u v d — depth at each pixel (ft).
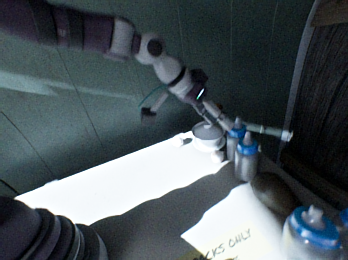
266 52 2.531
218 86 2.496
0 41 1.541
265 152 3.629
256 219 1.282
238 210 1.354
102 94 1.986
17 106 1.753
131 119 2.245
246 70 2.546
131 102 2.146
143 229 1.345
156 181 1.685
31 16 0.635
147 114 1.032
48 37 0.665
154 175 1.747
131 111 2.197
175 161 1.854
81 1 1.575
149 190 1.617
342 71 2.547
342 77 2.565
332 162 3.051
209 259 1.131
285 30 2.480
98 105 2.023
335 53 2.552
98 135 2.184
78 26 0.699
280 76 2.837
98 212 1.515
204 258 1.139
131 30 0.811
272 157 3.808
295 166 3.580
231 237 1.212
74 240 0.996
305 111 3.151
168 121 2.457
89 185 1.769
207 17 2.021
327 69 2.666
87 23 0.716
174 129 2.556
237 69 2.483
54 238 0.919
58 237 0.947
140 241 1.279
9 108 1.742
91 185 1.766
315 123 3.062
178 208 1.439
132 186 1.681
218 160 1.698
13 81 1.661
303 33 2.619
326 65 2.662
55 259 0.909
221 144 1.875
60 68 1.729
